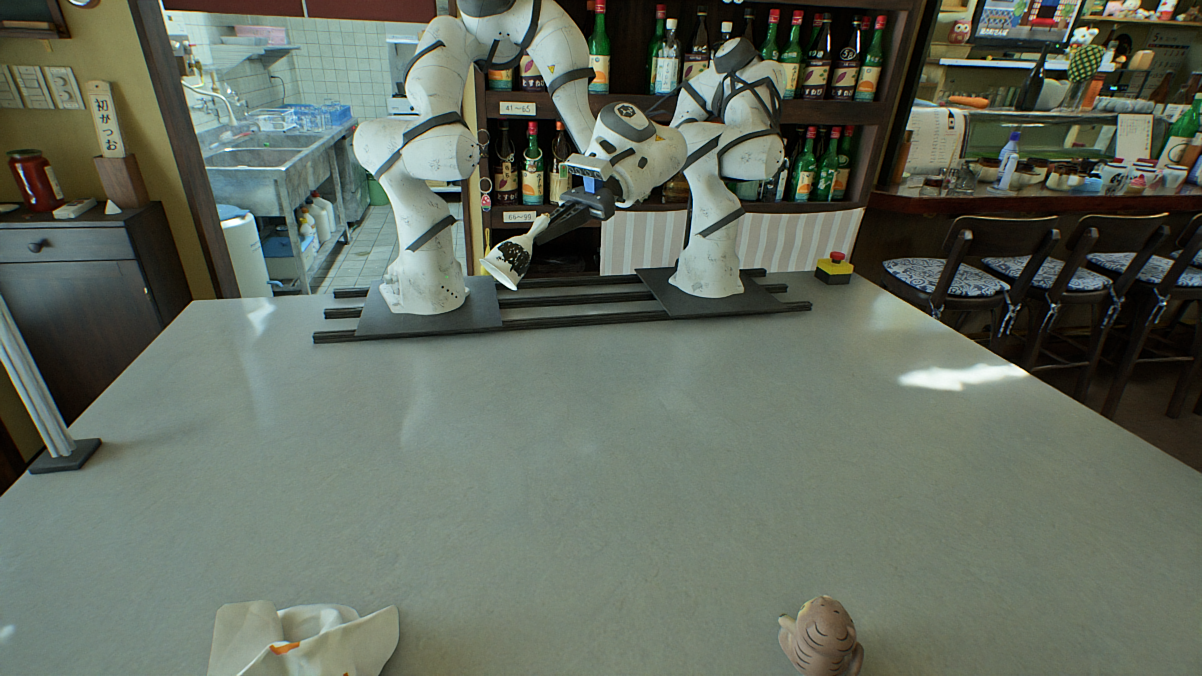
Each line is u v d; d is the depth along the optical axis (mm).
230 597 616
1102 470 871
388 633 547
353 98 5260
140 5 1662
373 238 4402
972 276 2252
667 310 1273
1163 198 2451
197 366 1031
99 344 1857
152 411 906
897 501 791
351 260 3956
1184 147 2747
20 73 1670
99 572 637
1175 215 2792
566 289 1424
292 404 938
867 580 670
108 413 896
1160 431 2487
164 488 756
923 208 2238
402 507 743
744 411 974
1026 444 922
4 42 1635
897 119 2260
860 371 1114
